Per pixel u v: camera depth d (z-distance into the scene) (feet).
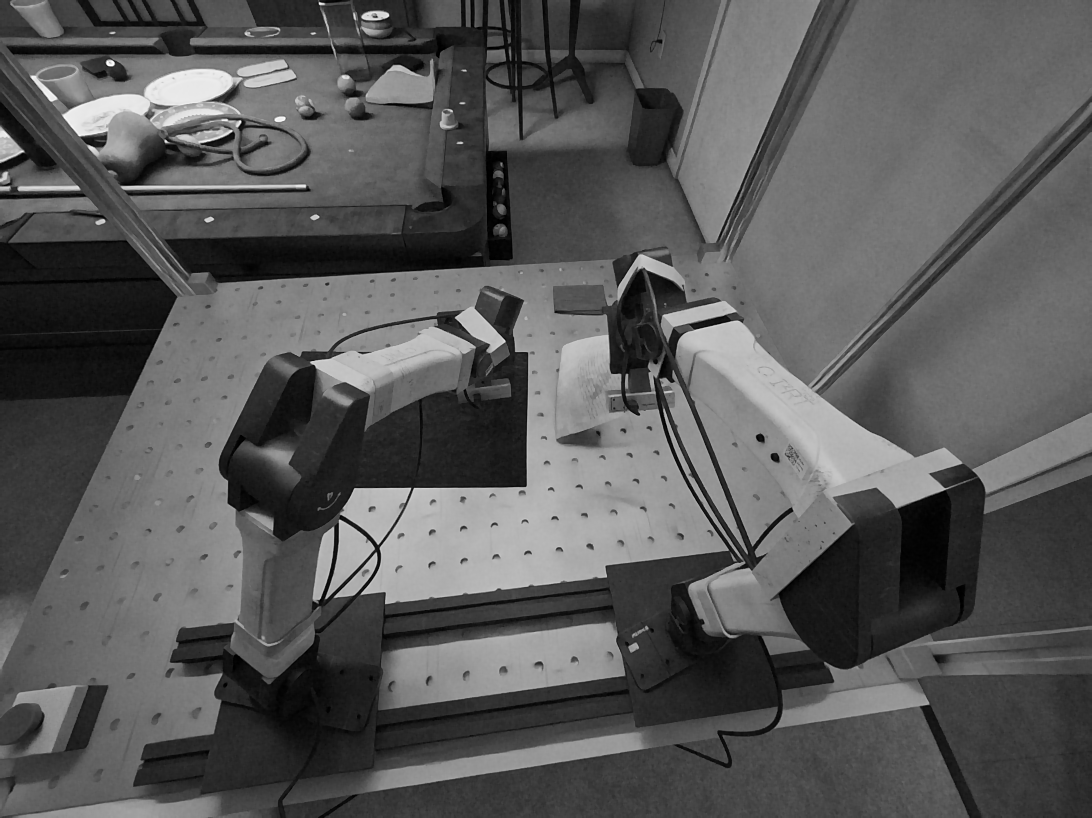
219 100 4.805
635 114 8.502
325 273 3.749
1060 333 2.731
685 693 1.877
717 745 3.804
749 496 2.534
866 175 4.135
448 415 2.771
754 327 3.267
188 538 2.331
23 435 5.282
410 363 1.459
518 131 9.589
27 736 1.689
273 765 1.716
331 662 1.881
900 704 2.007
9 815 1.730
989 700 4.030
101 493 2.455
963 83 3.234
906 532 0.909
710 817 3.548
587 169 8.812
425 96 4.860
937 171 3.457
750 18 5.918
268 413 1.169
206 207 3.539
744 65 6.114
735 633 1.441
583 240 7.569
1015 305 2.967
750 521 2.452
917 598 0.869
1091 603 4.513
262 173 4.036
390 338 3.127
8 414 5.435
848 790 3.660
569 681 2.018
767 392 1.061
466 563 2.331
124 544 2.306
